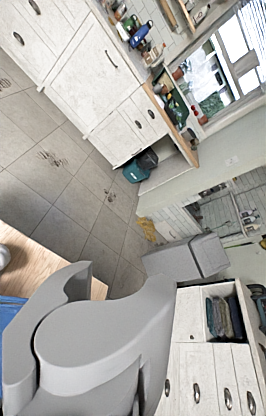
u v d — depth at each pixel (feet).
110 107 5.874
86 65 5.230
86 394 0.251
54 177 5.168
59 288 0.409
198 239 5.677
